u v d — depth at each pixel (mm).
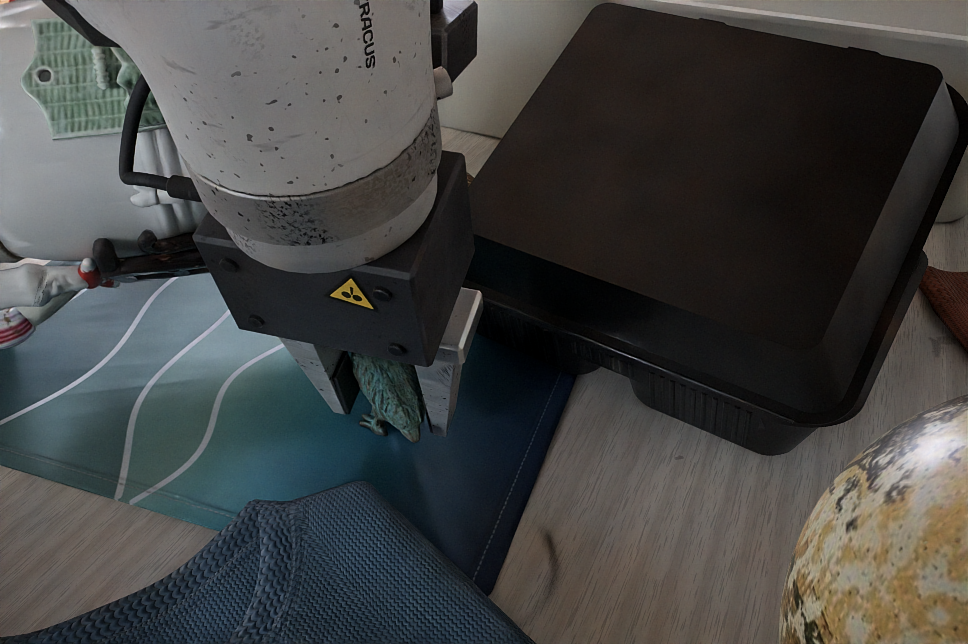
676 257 363
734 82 406
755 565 334
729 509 358
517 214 396
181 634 295
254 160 211
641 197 384
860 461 216
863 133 373
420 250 257
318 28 185
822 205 359
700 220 370
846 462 383
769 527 350
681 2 556
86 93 360
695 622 311
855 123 377
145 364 429
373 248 250
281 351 441
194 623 298
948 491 181
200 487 360
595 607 316
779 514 356
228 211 235
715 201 373
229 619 298
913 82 381
